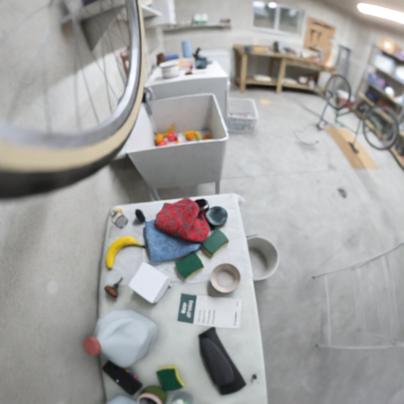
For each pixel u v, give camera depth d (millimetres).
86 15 295
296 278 1138
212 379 325
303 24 1952
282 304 1038
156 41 1755
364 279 1005
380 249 1122
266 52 2322
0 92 147
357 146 2036
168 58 1824
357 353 628
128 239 608
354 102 2653
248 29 2239
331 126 2338
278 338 888
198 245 586
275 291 1103
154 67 1674
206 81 1089
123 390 288
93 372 298
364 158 1874
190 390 311
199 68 1198
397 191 1494
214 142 745
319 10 1554
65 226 433
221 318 463
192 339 426
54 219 386
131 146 806
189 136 1177
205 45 2547
